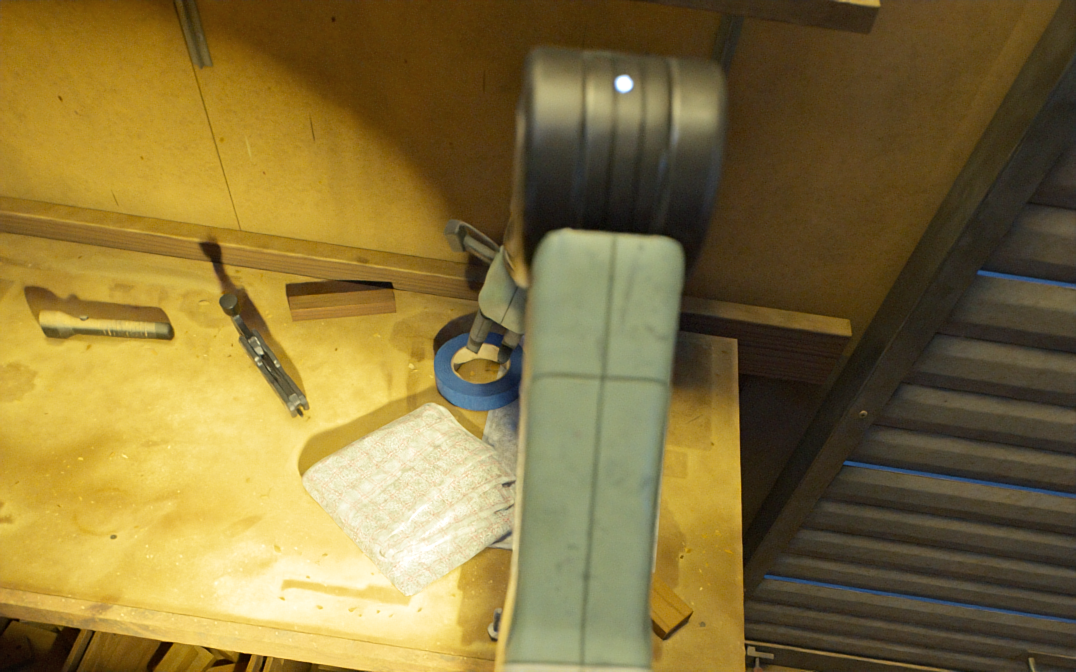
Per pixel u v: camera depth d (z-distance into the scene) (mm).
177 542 792
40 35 825
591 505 355
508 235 632
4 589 750
